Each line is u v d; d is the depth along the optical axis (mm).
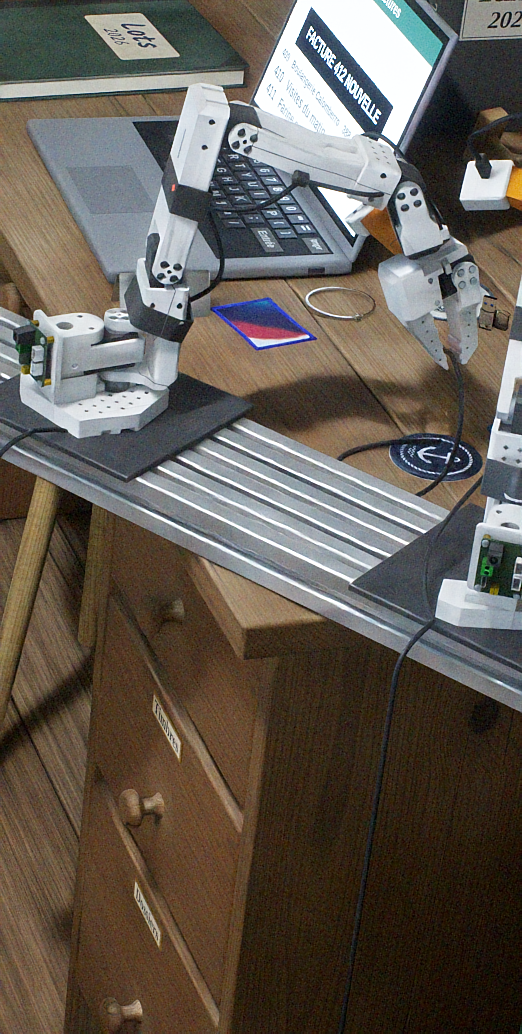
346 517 2025
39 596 3350
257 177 2582
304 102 2594
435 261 2086
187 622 2203
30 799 3004
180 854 2278
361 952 2213
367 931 2203
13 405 2101
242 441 2102
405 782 2132
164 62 2778
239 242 2458
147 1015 2412
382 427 2228
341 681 2055
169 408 2122
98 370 2083
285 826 2112
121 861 2442
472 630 1897
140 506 2051
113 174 2555
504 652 1878
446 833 2176
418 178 2051
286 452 2101
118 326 2075
